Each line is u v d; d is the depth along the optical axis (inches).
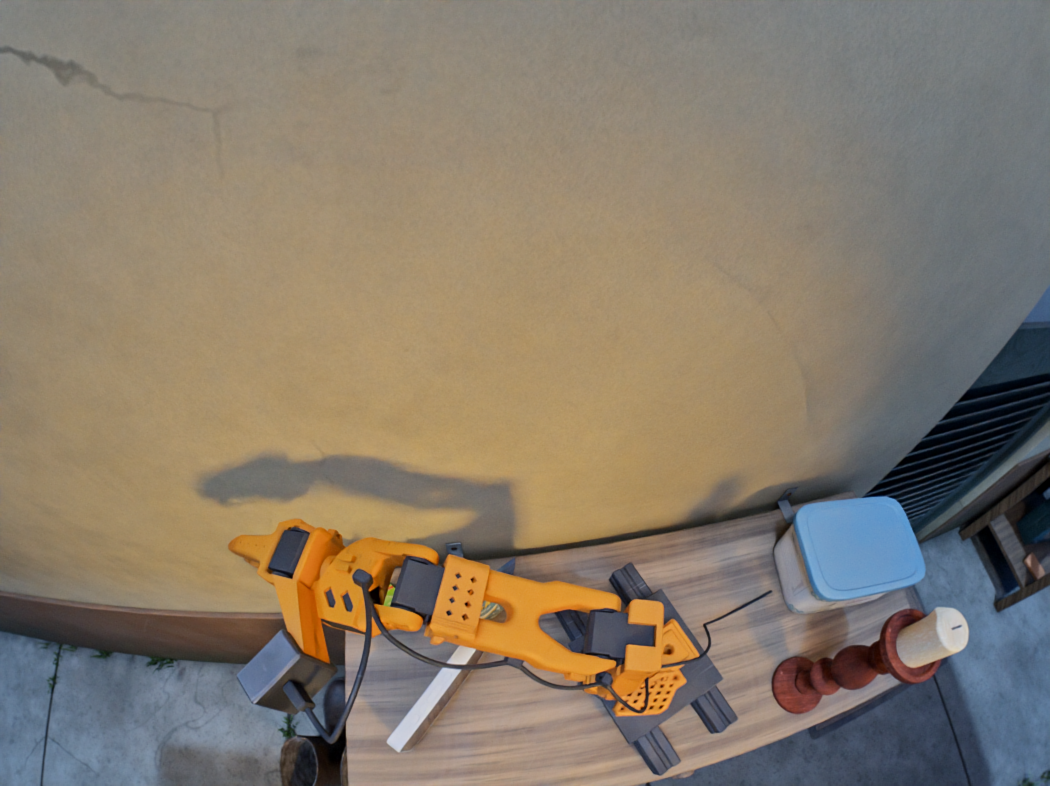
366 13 6.44
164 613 27.98
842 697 18.19
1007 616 45.28
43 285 8.47
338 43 6.73
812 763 37.48
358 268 10.42
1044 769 28.94
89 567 21.63
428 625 10.90
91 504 16.24
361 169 8.66
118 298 9.45
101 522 17.52
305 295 10.69
